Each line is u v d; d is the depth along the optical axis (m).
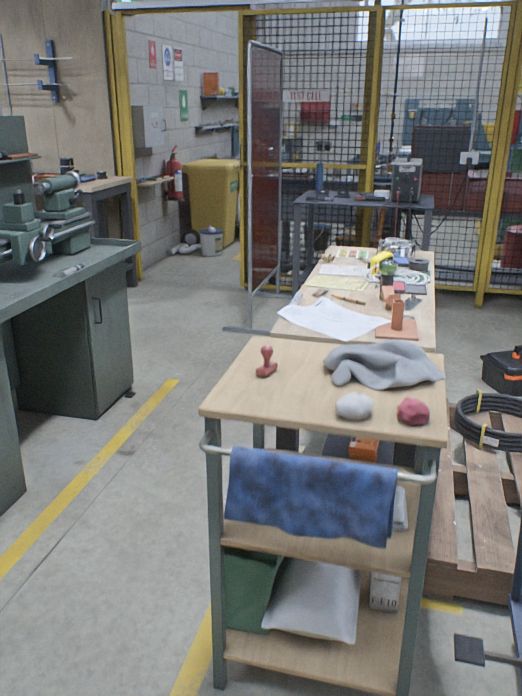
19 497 2.418
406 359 1.441
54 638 1.794
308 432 2.910
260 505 1.268
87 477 2.558
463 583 1.896
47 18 4.700
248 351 1.619
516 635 1.603
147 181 5.427
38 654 1.742
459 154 4.437
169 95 5.905
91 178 4.605
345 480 1.196
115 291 3.034
